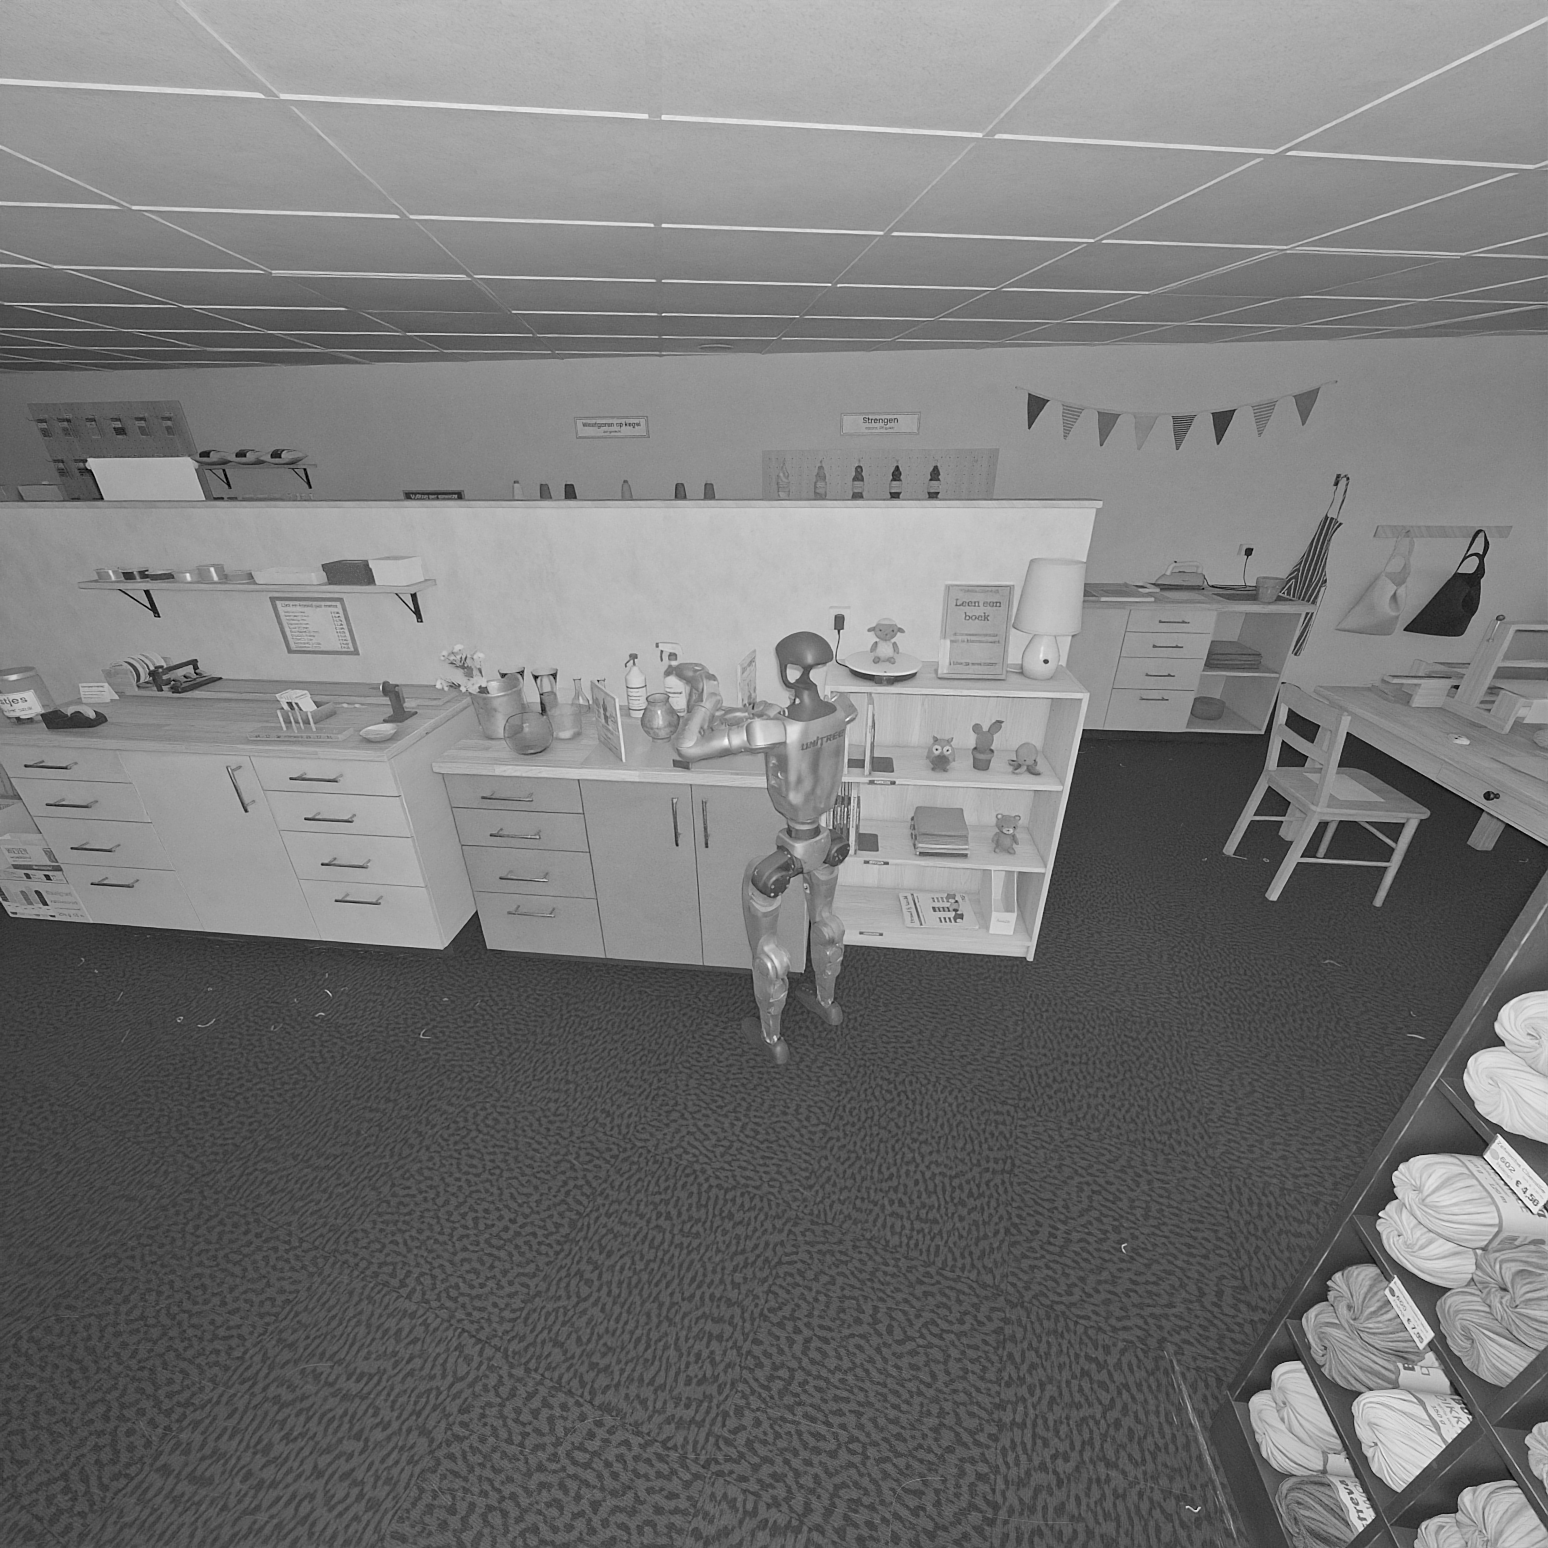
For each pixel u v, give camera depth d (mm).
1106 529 4245
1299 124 1213
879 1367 1359
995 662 2077
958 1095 1930
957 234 1821
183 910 2448
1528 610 4171
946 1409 1299
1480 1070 758
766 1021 2020
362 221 1674
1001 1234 1588
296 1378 1350
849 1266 1528
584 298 2537
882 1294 1477
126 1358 1382
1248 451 3970
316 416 4494
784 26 920
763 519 2150
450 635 2456
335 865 2206
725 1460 1236
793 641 1559
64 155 1290
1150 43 966
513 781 2054
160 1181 1720
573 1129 1844
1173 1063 2024
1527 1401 704
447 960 2463
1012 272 2219
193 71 1013
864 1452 1244
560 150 1292
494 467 4508
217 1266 1538
